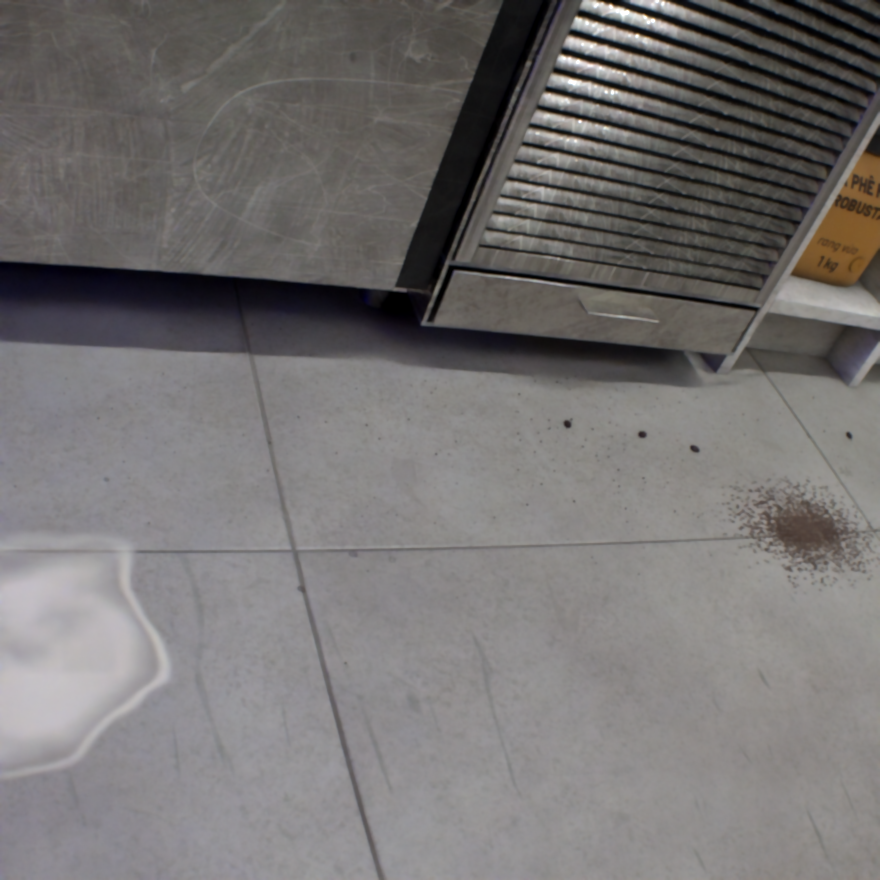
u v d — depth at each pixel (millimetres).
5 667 504
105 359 718
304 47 590
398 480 734
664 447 888
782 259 873
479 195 724
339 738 554
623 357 980
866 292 1086
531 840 544
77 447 644
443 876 508
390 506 711
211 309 808
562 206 764
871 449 1033
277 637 591
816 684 724
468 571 690
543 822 556
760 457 935
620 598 722
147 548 605
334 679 583
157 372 728
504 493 765
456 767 566
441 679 612
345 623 618
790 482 922
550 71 658
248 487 675
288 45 585
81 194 614
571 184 742
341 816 516
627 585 735
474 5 603
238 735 531
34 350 697
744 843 589
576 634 680
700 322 905
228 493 665
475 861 522
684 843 575
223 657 566
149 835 466
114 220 637
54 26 522
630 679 665
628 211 780
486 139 700
